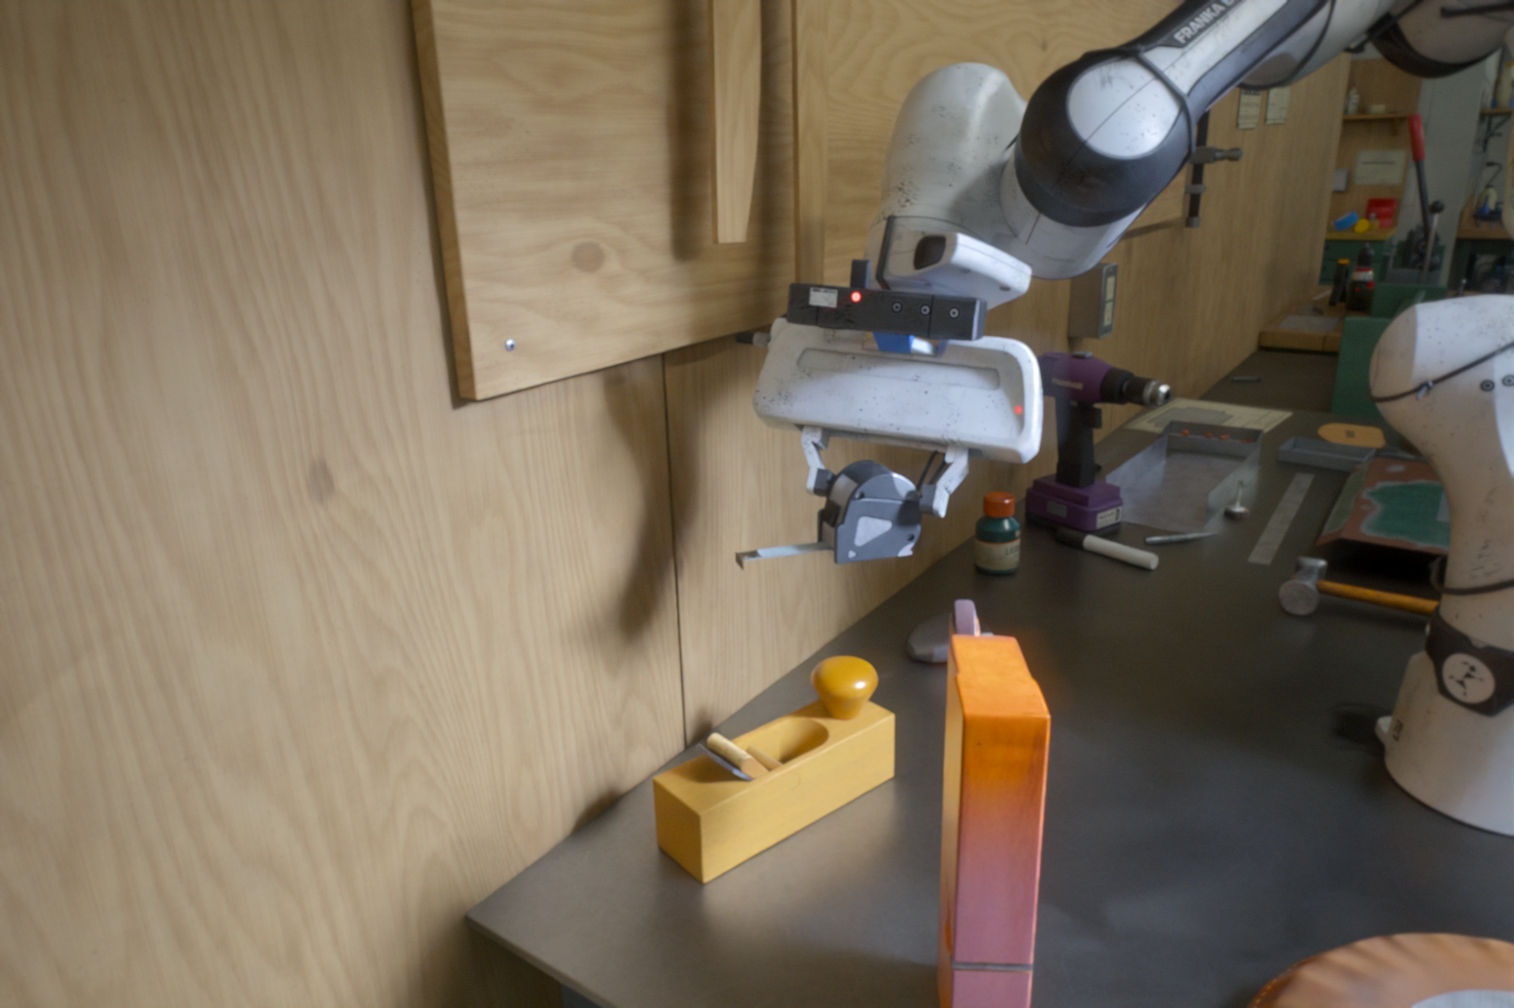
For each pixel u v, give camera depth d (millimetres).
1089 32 1378
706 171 769
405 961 678
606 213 690
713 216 727
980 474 1367
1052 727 916
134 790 513
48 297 447
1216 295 2385
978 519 1258
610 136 681
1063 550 1313
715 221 726
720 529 894
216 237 502
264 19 504
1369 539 1198
